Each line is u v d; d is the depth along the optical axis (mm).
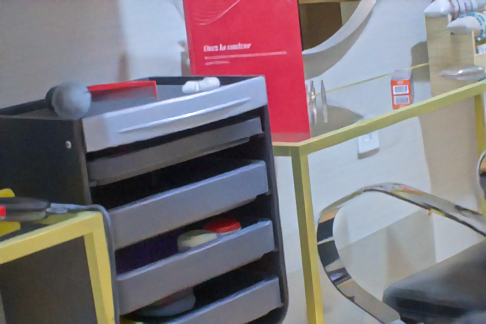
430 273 1959
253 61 1735
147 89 1693
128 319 1592
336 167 2281
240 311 1560
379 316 1849
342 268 1942
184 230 1754
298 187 1625
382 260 2442
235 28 1736
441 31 2428
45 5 1652
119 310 1395
